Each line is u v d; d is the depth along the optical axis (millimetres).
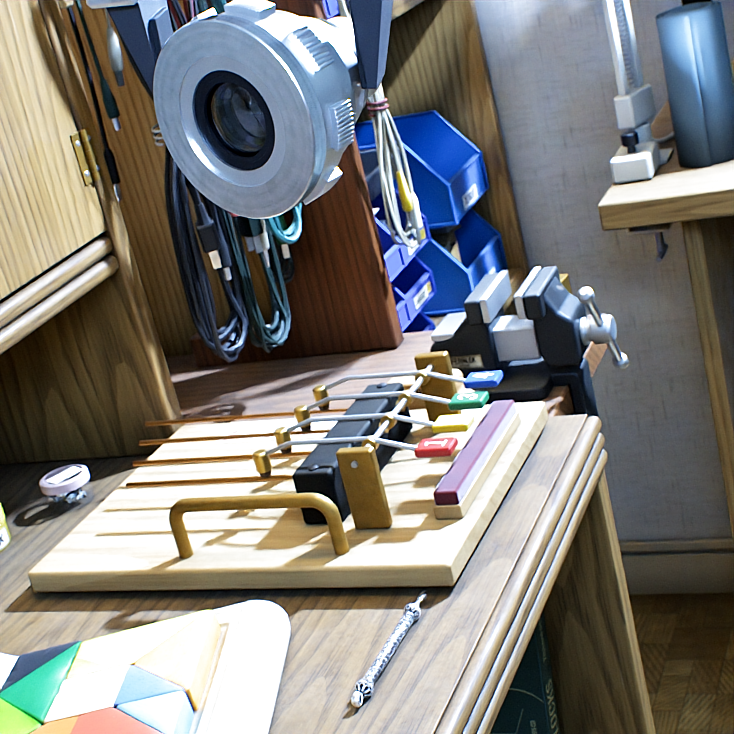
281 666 810
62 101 1049
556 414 1115
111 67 1244
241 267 1196
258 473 1032
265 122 465
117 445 1174
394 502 936
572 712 1124
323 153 460
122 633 838
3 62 990
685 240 1482
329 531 883
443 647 800
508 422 984
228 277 1162
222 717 748
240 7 460
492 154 1878
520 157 1907
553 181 1905
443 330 1172
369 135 1906
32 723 774
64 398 1173
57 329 1147
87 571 949
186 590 935
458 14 1819
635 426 2008
